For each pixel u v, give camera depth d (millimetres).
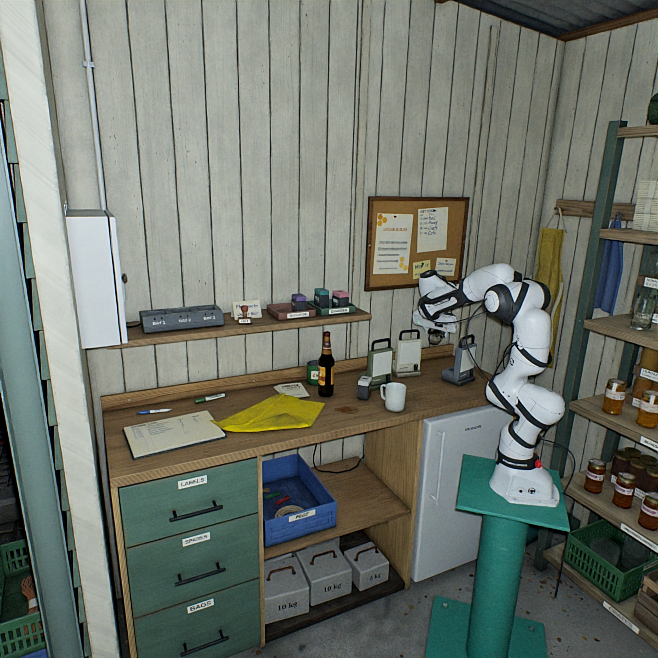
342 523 2035
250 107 1853
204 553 1699
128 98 1675
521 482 1642
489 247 2544
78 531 1347
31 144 1071
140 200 1775
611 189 1874
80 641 1438
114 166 1711
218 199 1892
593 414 2018
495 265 1649
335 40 1923
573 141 2417
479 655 1869
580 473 2274
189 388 2027
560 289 2497
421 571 2224
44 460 1306
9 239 1141
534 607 2171
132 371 1925
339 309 2028
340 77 1971
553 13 2223
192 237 1888
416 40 2068
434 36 2098
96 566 1397
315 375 2170
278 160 1952
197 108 1775
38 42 1030
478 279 1690
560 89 2451
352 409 1969
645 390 1907
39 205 1107
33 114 1059
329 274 2185
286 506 2088
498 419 2175
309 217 2072
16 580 1856
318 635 2013
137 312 1874
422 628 2056
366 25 1951
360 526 2026
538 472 1648
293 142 1959
